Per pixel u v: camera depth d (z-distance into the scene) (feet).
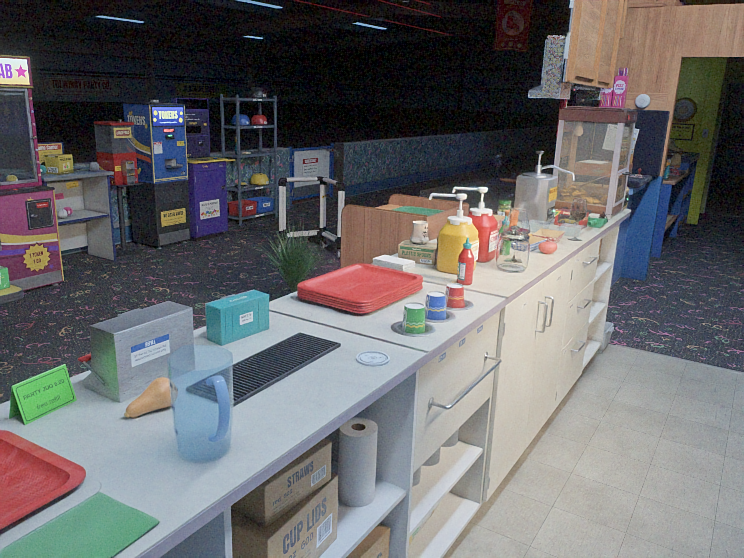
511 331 7.976
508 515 8.750
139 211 22.409
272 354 5.633
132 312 5.024
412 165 40.922
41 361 13.079
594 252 11.432
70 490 3.694
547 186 11.785
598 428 11.166
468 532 8.380
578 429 11.109
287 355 5.602
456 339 6.395
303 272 16.026
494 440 8.186
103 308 16.305
